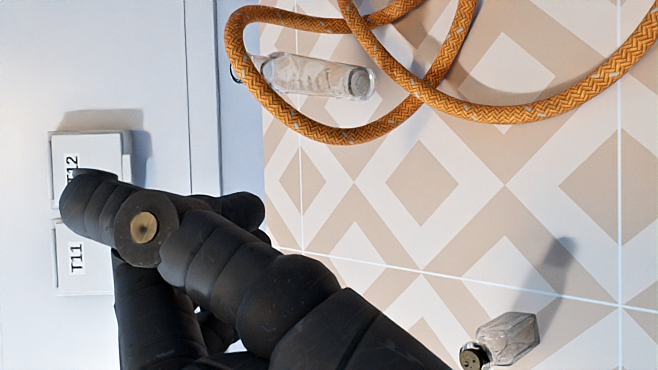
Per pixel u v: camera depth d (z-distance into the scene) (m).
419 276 0.342
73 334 0.522
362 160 0.374
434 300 0.334
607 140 0.255
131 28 0.508
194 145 0.512
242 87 0.483
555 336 0.278
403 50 0.343
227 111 0.504
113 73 0.510
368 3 0.363
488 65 0.299
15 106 0.514
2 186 0.518
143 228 0.103
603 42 0.254
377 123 0.311
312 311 0.088
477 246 0.310
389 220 0.358
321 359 0.082
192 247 0.098
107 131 0.494
